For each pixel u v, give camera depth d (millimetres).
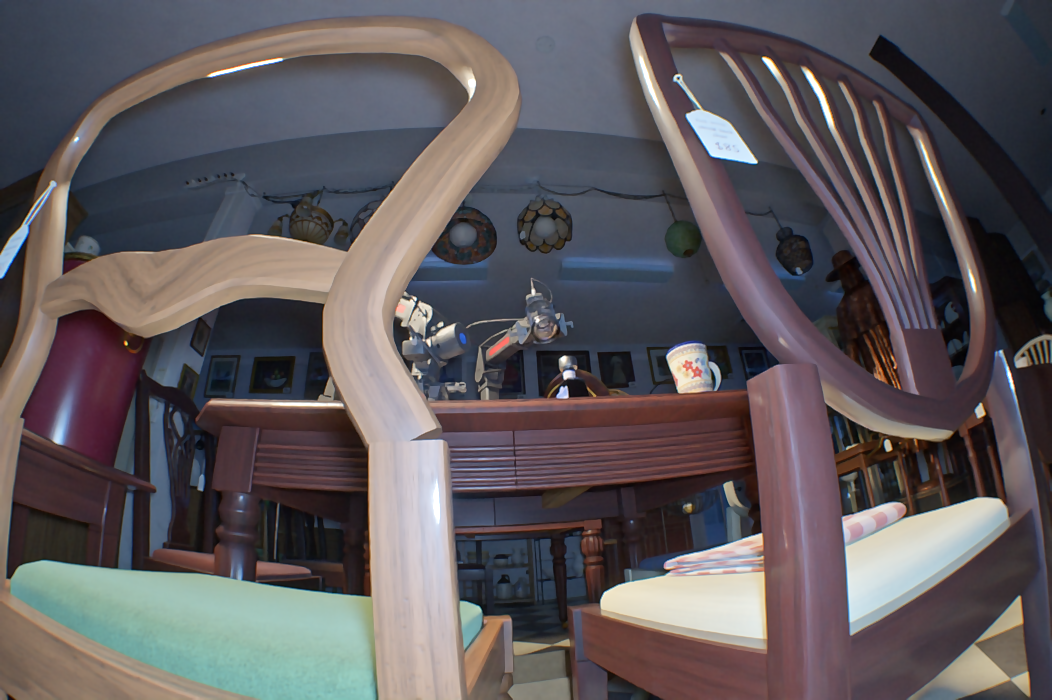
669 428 702
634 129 2804
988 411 857
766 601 178
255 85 2202
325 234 2360
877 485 2206
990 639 380
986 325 227
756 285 217
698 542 4252
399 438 173
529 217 2339
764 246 3705
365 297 194
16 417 167
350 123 2635
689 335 5347
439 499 160
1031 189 900
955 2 1124
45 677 90
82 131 227
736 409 682
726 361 5428
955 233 272
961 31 1298
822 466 175
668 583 390
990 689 239
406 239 206
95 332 513
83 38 1369
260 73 2132
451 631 139
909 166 2694
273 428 650
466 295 4340
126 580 205
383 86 2406
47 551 1076
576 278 4050
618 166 2657
